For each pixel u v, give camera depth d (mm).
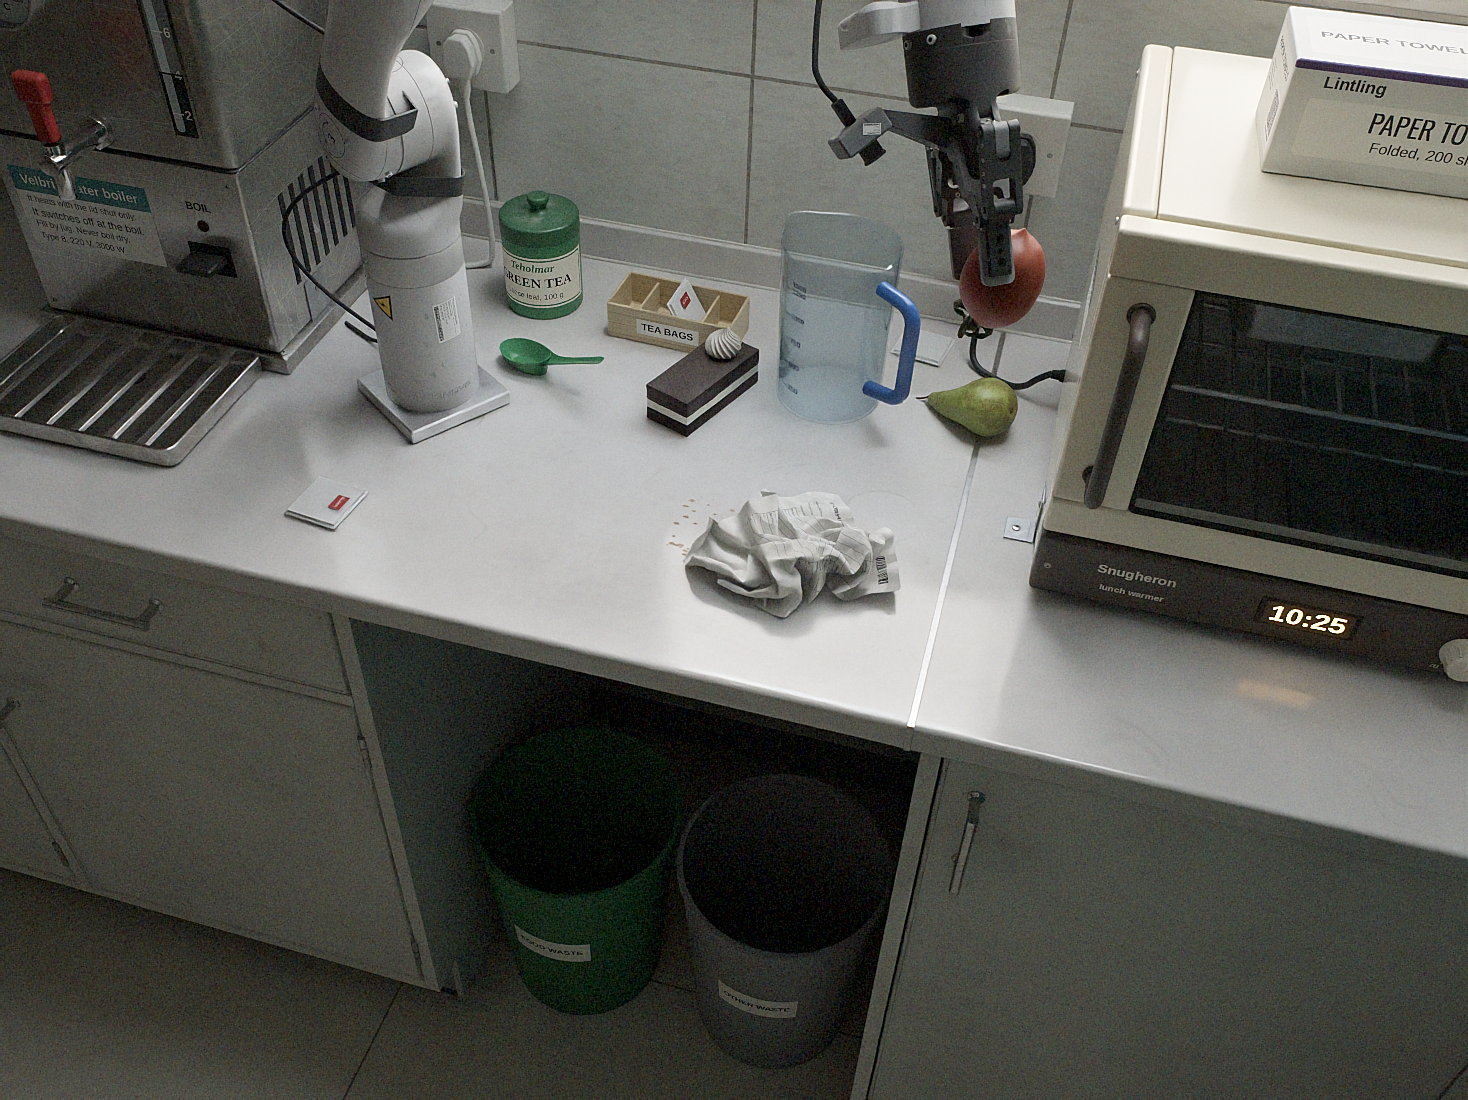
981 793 1146
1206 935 1193
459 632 1138
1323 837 1016
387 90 1063
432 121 1124
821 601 1159
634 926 1652
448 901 1659
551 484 1260
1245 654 1129
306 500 1222
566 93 1434
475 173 1532
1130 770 1036
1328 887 1106
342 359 1394
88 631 1362
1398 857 1009
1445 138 933
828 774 2085
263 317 1334
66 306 1400
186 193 1256
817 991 1584
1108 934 1232
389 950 1659
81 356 1345
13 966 1815
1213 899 1157
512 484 1258
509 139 1490
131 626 1269
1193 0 1203
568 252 1417
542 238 1389
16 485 1235
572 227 1404
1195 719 1075
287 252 1336
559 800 1798
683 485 1265
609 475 1272
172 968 1820
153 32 1147
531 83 1437
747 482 1271
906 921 1387
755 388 1380
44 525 1200
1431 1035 1201
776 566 1131
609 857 1881
